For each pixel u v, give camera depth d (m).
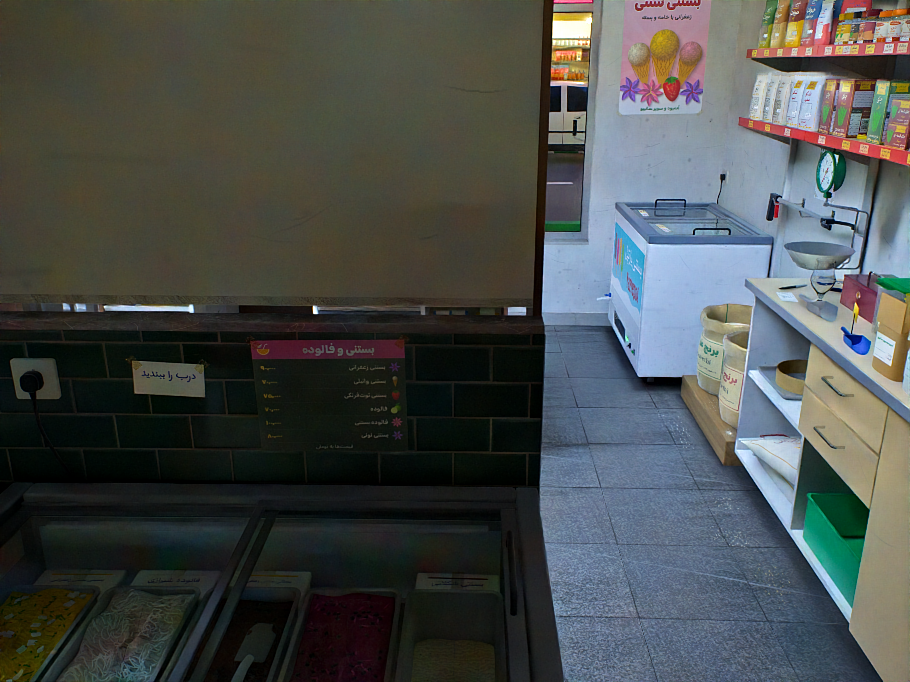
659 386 4.310
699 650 2.386
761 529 2.999
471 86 1.436
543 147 1.467
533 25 1.401
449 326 1.519
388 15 1.402
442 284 1.557
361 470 1.626
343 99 1.449
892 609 2.121
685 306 4.113
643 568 2.765
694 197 5.028
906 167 2.858
